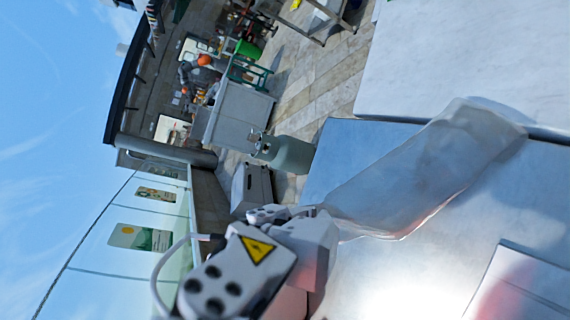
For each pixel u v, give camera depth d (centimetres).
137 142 451.5
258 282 7.1
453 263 15.3
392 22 32.7
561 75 10.5
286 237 12.2
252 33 516.4
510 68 15.4
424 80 25.9
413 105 27.0
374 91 34.3
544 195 9.9
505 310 9.6
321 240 11.3
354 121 31.9
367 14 159.2
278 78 310.5
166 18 567.7
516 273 9.9
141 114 613.9
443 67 23.3
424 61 26.1
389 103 31.0
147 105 616.3
